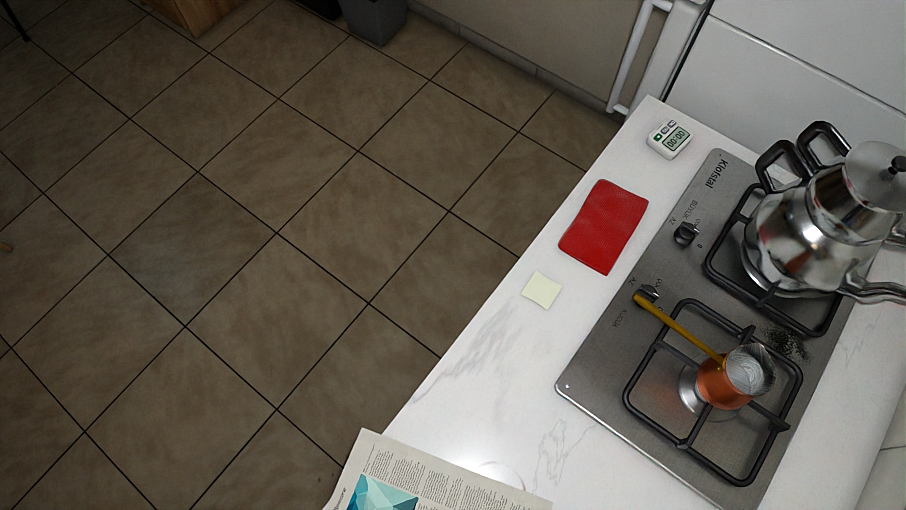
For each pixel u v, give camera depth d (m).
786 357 0.795
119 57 2.341
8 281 1.893
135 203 2.018
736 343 0.823
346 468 0.771
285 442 1.646
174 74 2.286
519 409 0.801
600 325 0.840
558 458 0.771
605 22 1.796
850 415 0.783
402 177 2.038
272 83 2.248
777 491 0.743
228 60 2.311
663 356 0.817
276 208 1.994
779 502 0.737
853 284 0.748
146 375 1.741
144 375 1.741
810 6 0.768
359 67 2.273
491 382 0.819
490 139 2.102
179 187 2.043
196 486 1.596
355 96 2.207
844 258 0.715
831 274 0.737
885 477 0.710
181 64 2.310
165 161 2.095
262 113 2.185
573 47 1.974
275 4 2.450
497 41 2.212
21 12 2.495
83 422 1.679
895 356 0.818
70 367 1.756
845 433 0.773
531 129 2.118
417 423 0.796
